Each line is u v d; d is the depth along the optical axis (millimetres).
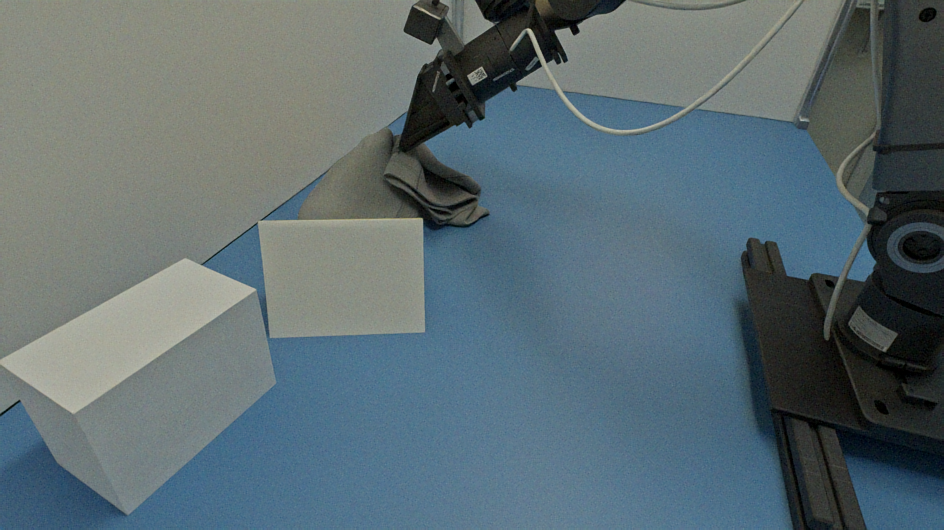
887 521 347
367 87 814
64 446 324
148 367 311
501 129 921
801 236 655
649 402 423
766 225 674
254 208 615
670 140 912
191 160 509
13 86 350
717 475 370
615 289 547
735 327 505
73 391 291
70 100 388
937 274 350
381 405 409
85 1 383
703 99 348
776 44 963
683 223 669
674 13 987
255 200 614
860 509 322
